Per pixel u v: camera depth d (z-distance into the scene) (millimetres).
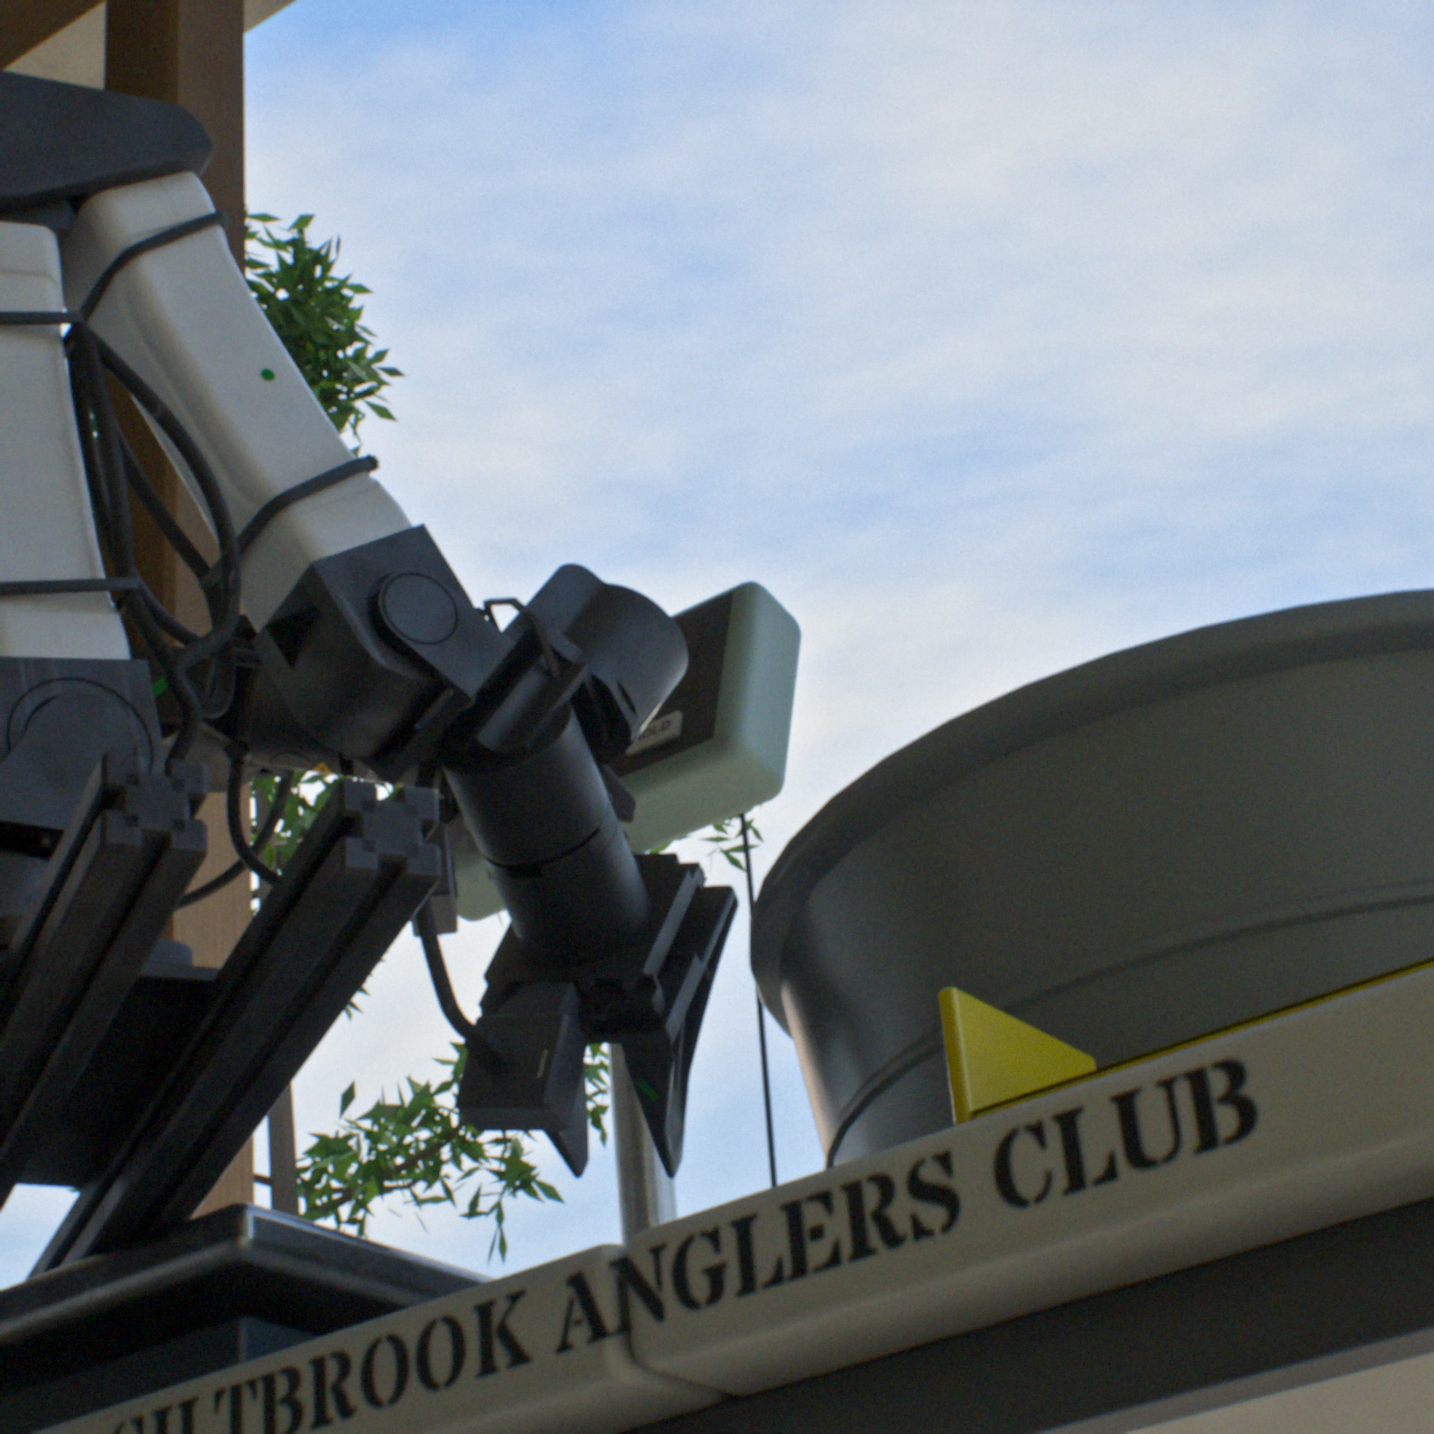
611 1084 1637
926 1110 1015
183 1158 1027
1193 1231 766
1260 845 953
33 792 1031
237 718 1538
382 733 1181
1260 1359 770
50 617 1079
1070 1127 772
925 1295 795
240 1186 2051
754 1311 815
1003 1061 838
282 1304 1086
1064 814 987
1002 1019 847
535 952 1215
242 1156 2064
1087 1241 766
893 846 1040
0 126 1155
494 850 1183
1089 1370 799
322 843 852
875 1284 795
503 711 1171
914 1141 804
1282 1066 740
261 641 1189
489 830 1175
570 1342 850
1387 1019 727
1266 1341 770
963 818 1015
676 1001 1201
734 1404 867
